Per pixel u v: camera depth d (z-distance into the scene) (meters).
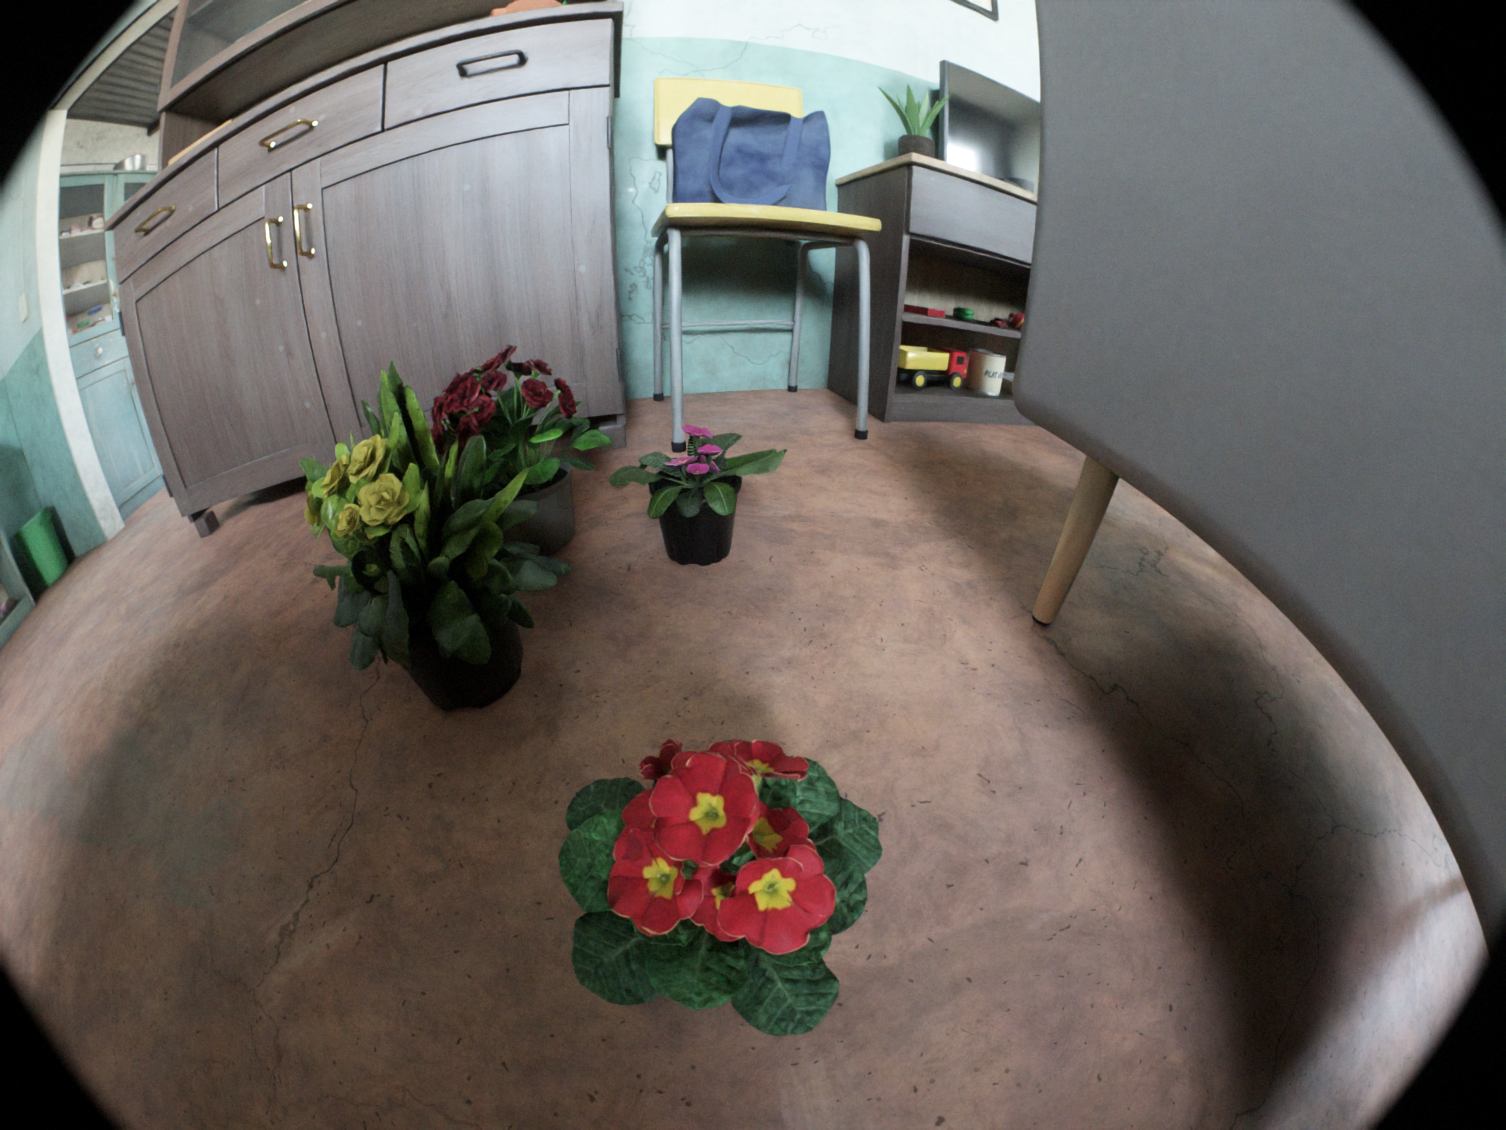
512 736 0.335
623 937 0.147
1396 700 0.056
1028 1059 0.135
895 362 0.932
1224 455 0.162
